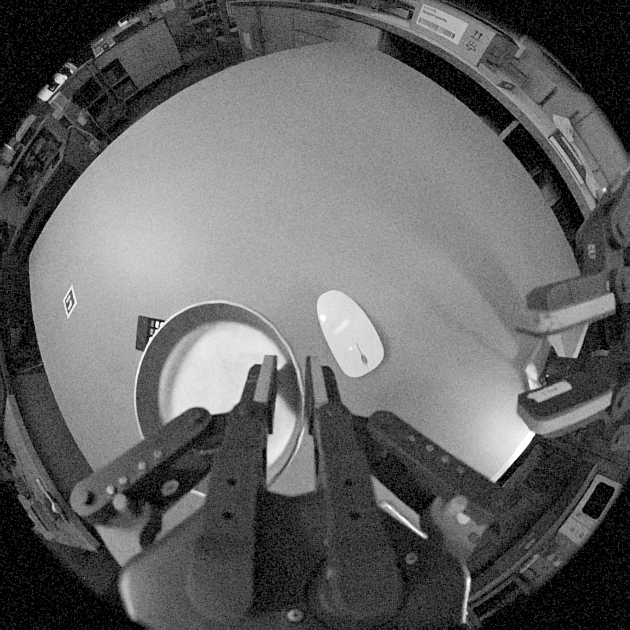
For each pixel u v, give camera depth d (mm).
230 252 261
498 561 342
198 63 1187
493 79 195
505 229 277
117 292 253
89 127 573
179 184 266
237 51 1206
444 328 262
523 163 420
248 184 267
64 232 256
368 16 221
